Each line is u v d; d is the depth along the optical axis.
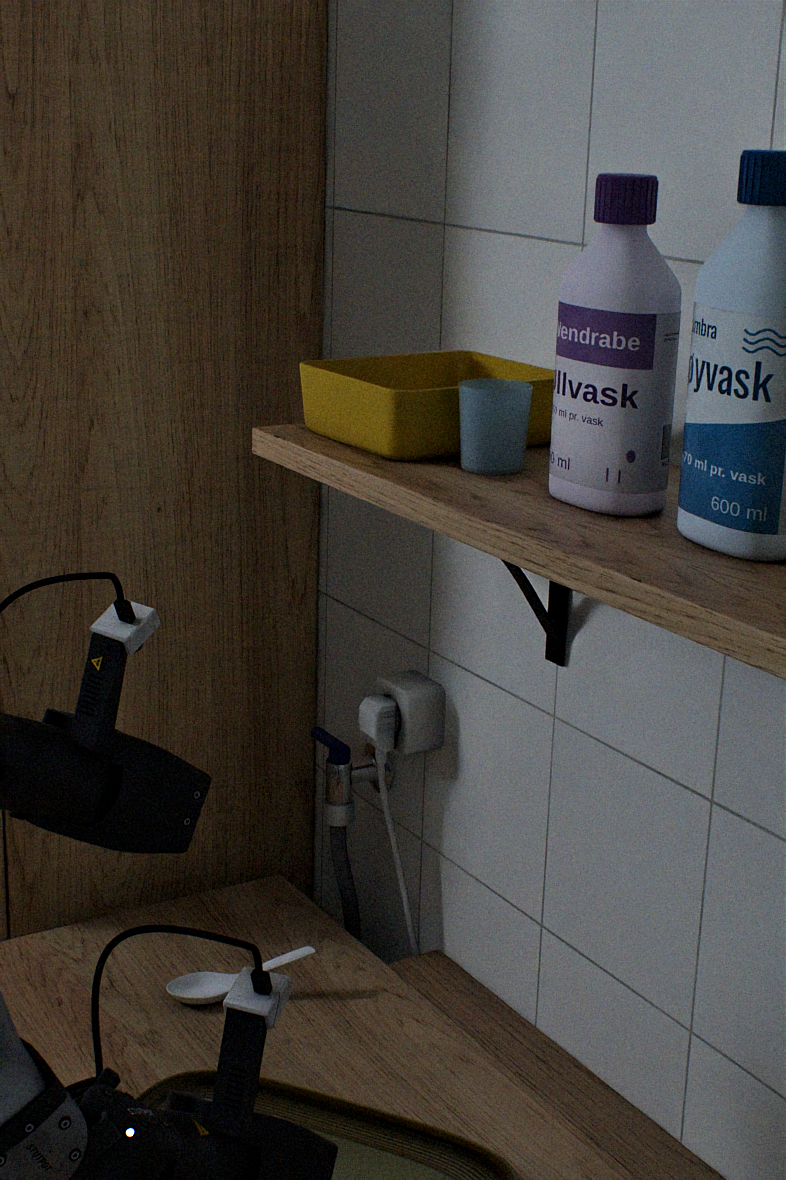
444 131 1.461
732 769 1.245
